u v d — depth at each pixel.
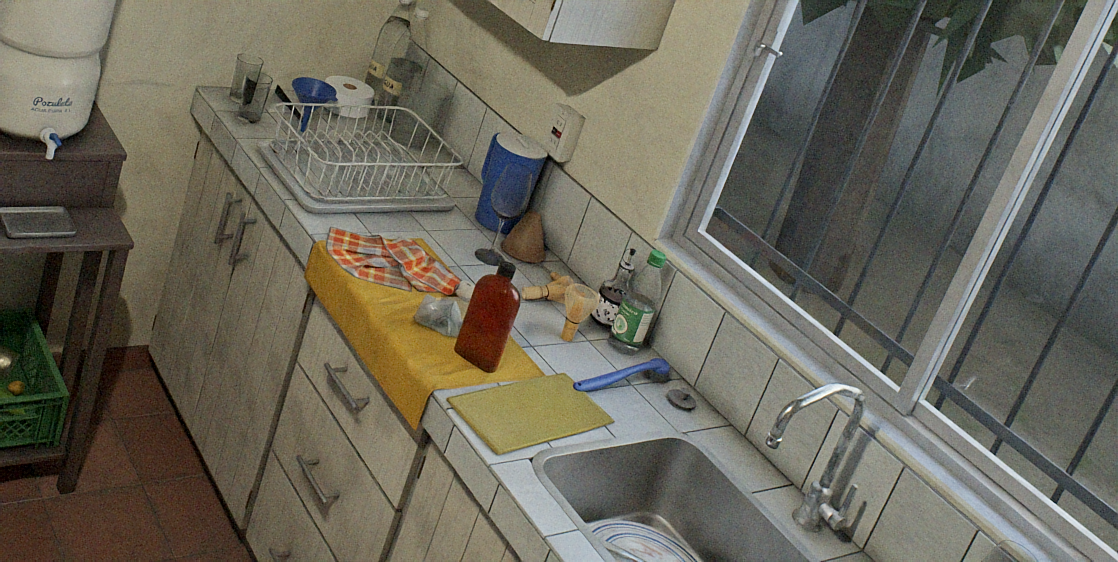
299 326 2.694
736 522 2.177
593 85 2.781
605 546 2.149
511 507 1.993
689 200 2.581
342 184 2.852
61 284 3.233
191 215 3.218
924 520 2.020
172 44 3.093
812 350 2.298
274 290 2.799
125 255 2.745
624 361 2.484
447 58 3.273
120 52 3.031
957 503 1.985
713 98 2.490
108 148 2.803
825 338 2.282
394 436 2.348
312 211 2.694
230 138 2.975
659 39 2.604
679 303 2.504
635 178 2.650
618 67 2.715
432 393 2.201
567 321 2.488
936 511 2.003
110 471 3.066
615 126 2.712
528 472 2.060
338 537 2.498
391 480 2.347
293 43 3.272
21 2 2.586
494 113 3.066
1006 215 2.016
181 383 3.206
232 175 3.023
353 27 3.346
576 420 2.233
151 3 3.016
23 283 3.174
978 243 2.040
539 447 2.134
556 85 2.890
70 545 2.810
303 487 2.631
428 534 2.234
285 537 2.685
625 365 2.471
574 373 2.389
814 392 1.976
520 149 2.814
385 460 2.369
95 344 2.808
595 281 2.719
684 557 2.184
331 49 3.341
